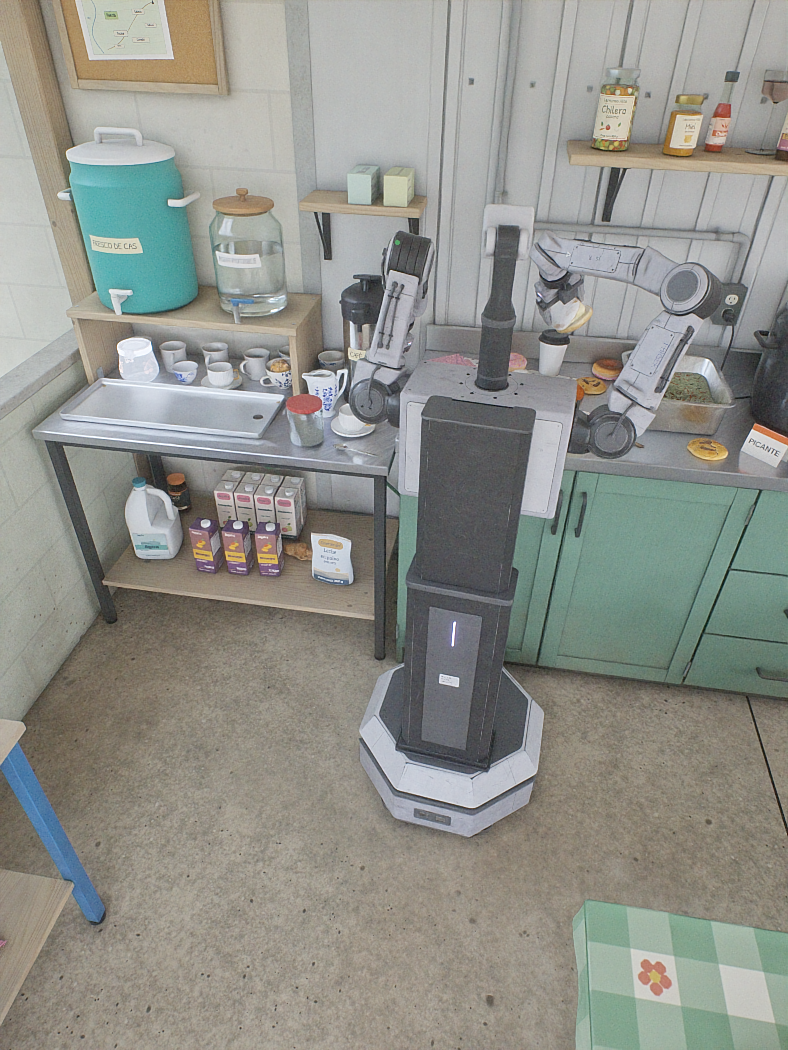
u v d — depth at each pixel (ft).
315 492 8.930
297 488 8.250
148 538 7.869
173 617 8.250
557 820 6.291
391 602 8.535
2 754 3.985
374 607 7.303
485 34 5.772
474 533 4.415
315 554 7.653
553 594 6.681
